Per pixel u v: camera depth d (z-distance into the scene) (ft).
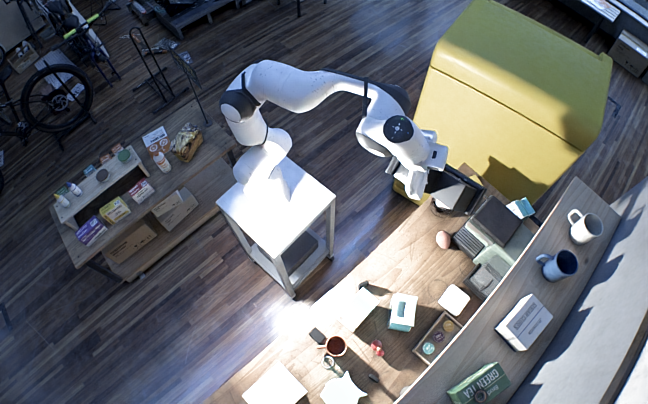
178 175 6.509
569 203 3.405
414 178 3.211
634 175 8.819
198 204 7.988
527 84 4.540
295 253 6.839
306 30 11.427
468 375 2.691
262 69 2.973
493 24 5.164
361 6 12.083
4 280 7.495
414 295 4.572
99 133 9.597
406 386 4.045
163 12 11.287
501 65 4.682
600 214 3.339
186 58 10.930
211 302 7.423
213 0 11.507
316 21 11.658
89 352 6.818
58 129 9.351
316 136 9.377
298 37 11.257
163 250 7.757
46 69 7.979
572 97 4.442
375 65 10.611
